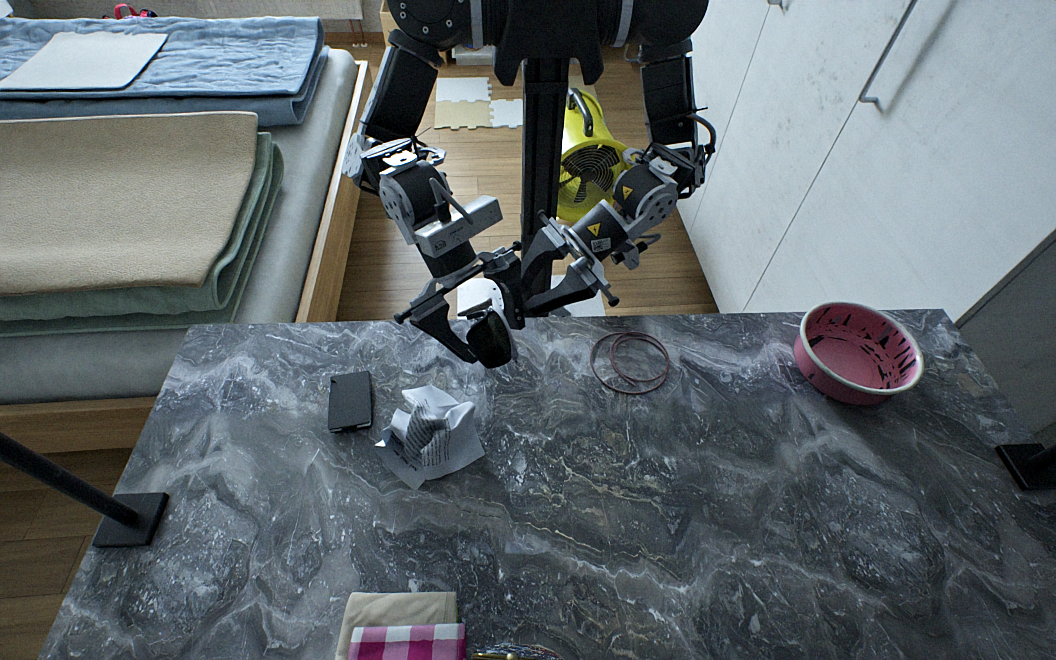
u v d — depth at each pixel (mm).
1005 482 667
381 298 1903
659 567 592
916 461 682
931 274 922
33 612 1249
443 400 700
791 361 778
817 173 1226
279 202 1465
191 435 678
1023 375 1052
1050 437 1278
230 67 1751
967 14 829
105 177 1312
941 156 890
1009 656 546
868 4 1038
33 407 1148
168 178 1317
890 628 560
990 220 809
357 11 3001
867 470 672
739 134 1588
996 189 797
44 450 1270
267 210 1398
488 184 2346
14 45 1790
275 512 619
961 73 845
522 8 636
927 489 658
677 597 573
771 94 1402
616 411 717
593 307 1277
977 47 815
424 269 2001
